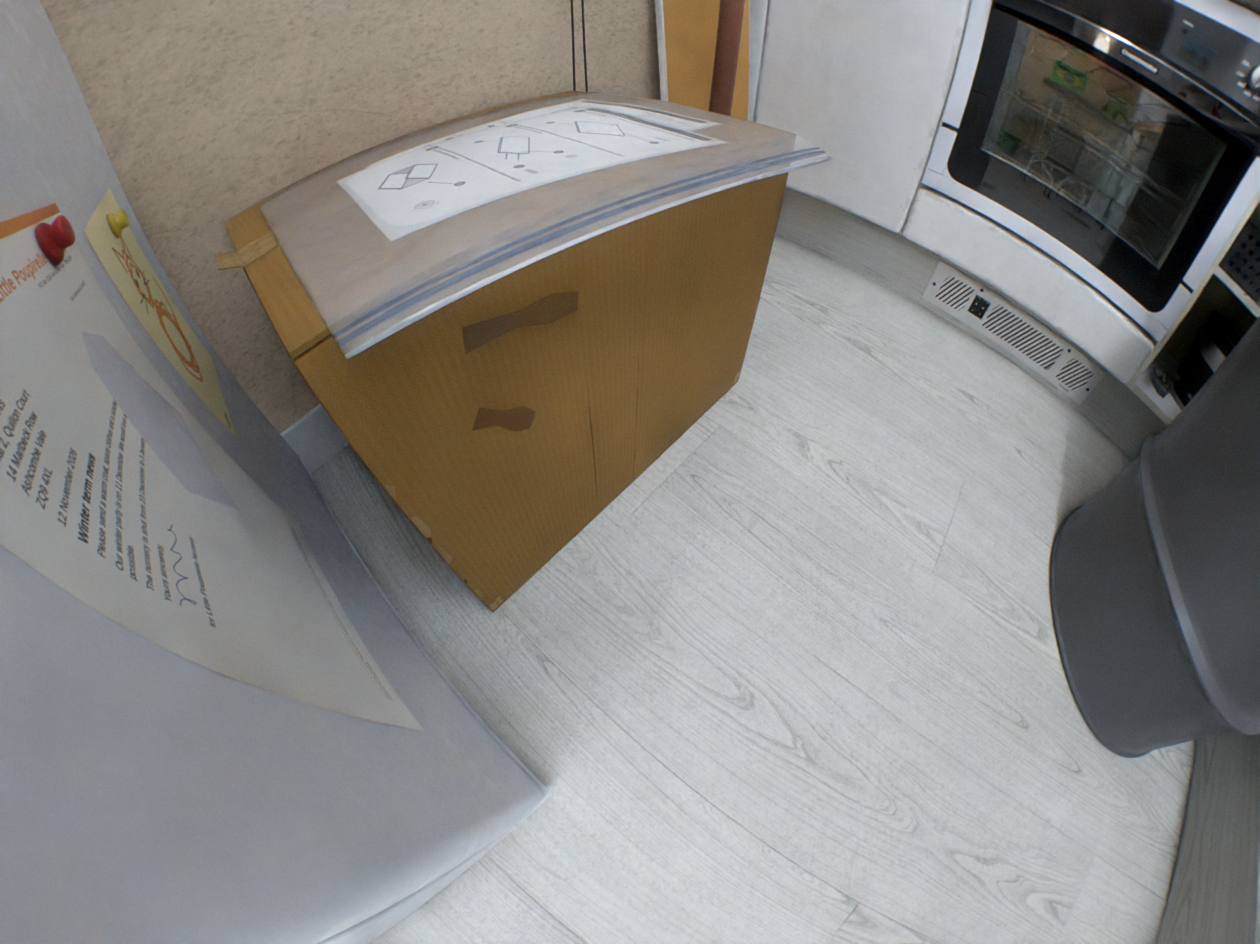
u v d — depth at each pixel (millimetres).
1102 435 642
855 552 513
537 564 488
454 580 492
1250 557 132
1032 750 334
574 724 402
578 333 315
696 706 413
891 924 246
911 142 612
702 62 605
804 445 613
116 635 55
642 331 378
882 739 378
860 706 403
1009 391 703
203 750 61
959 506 549
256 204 310
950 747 360
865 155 695
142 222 229
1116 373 533
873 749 373
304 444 540
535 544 453
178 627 84
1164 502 273
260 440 353
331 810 89
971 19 360
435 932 256
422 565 502
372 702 185
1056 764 313
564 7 423
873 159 689
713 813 347
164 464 132
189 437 177
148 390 145
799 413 650
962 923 222
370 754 141
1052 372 687
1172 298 360
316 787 92
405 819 119
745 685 425
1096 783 275
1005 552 501
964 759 349
